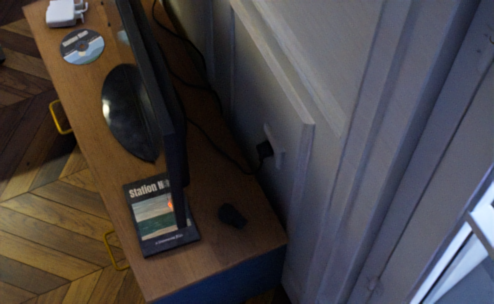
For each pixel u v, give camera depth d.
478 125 0.926
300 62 1.307
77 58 2.015
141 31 1.553
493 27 0.819
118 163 1.853
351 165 1.259
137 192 1.797
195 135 1.888
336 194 1.382
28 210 2.309
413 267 1.303
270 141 1.667
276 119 1.612
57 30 2.067
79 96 1.956
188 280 1.698
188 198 1.800
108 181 1.829
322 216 1.501
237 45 1.679
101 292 2.172
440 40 0.861
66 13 2.061
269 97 1.599
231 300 1.962
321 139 1.402
